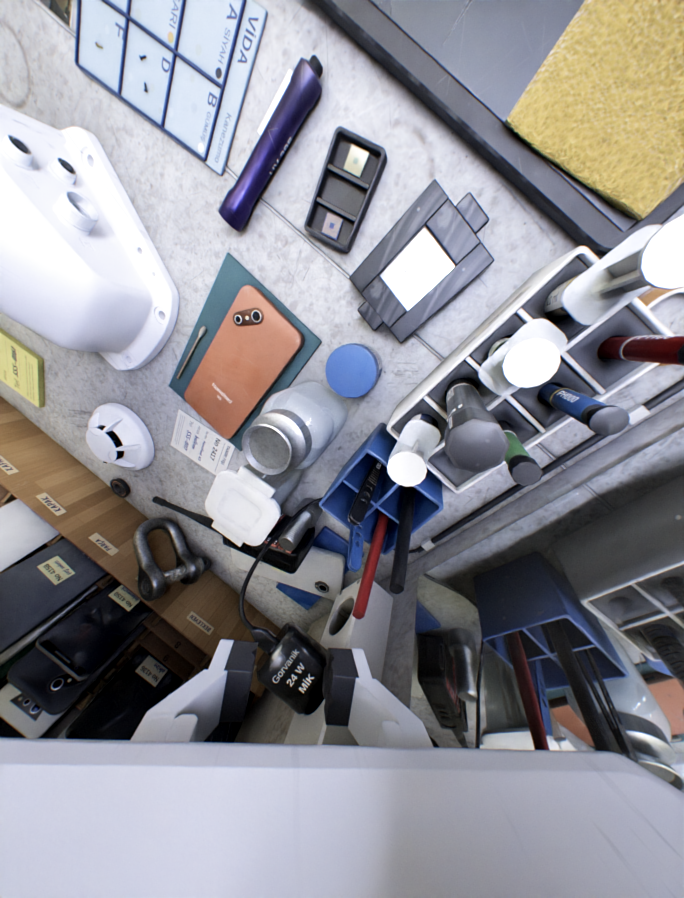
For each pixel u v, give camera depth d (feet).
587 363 0.502
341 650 0.366
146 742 0.201
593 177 0.499
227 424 1.015
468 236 0.585
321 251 0.739
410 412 0.636
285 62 0.615
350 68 0.588
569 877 0.164
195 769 0.187
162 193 0.807
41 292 0.751
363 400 0.862
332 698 0.326
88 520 1.321
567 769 0.227
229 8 0.602
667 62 0.431
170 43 0.657
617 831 0.190
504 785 0.207
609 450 0.679
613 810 0.203
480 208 0.563
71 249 0.730
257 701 1.341
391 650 0.793
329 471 1.005
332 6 0.528
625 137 0.468
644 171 0.470
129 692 1.151
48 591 1.106
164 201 0.814
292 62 0.612
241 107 0.668
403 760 0.215
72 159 0.807
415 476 0.421
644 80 0.444
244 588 0.755
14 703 1.032
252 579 1.408
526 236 0.604
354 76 0.590
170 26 0.645
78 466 1.455
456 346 0.727
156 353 1.032
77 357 1.177
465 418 0.292
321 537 1.118
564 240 0.589
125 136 0.777
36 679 0.987
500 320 0.508
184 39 0.647
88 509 1.352
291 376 0.895
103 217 0.838
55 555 1.192
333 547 1.119
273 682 0.669
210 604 1.385
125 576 1.261
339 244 0.693
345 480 0.730
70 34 0.722
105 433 1.143
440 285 0.633
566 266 0.462
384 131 0.609
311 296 0.790
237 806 0.171
